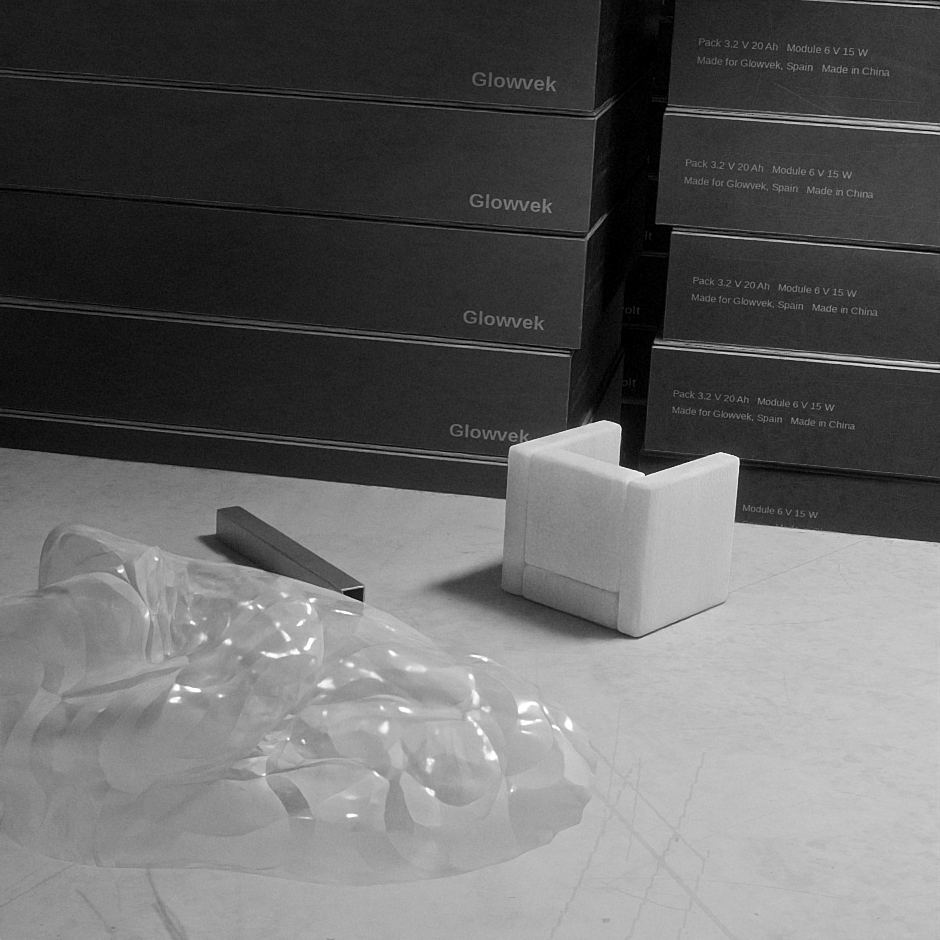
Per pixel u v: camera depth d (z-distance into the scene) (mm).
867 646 961
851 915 718
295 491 1143
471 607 985
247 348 1513
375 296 1487
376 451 1517
